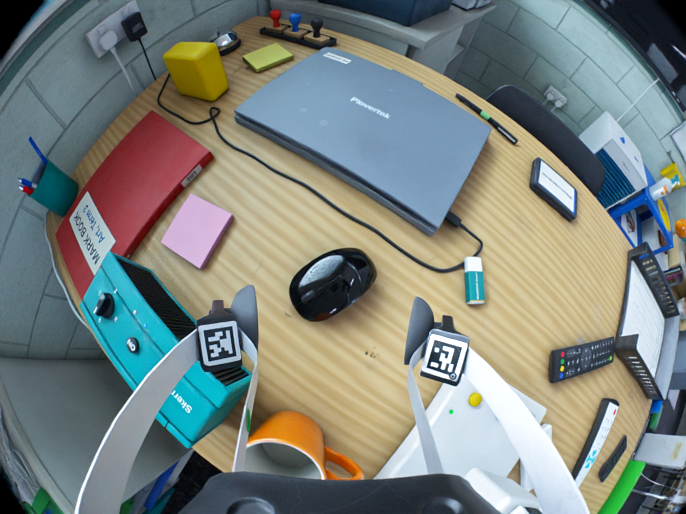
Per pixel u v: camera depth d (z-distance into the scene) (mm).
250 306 127
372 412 273
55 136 232
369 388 280
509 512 117
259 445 237
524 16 634
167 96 358
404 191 307
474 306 312
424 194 309
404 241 323
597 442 251
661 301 345
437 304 308
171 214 305
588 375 302
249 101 325
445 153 328
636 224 900
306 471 227
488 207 347
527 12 602
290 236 312
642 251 319
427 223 313
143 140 313
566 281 335
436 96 358
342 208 326
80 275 254
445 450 235
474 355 102
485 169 364
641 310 338
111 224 277
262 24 433
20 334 265
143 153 307
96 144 324
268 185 325
